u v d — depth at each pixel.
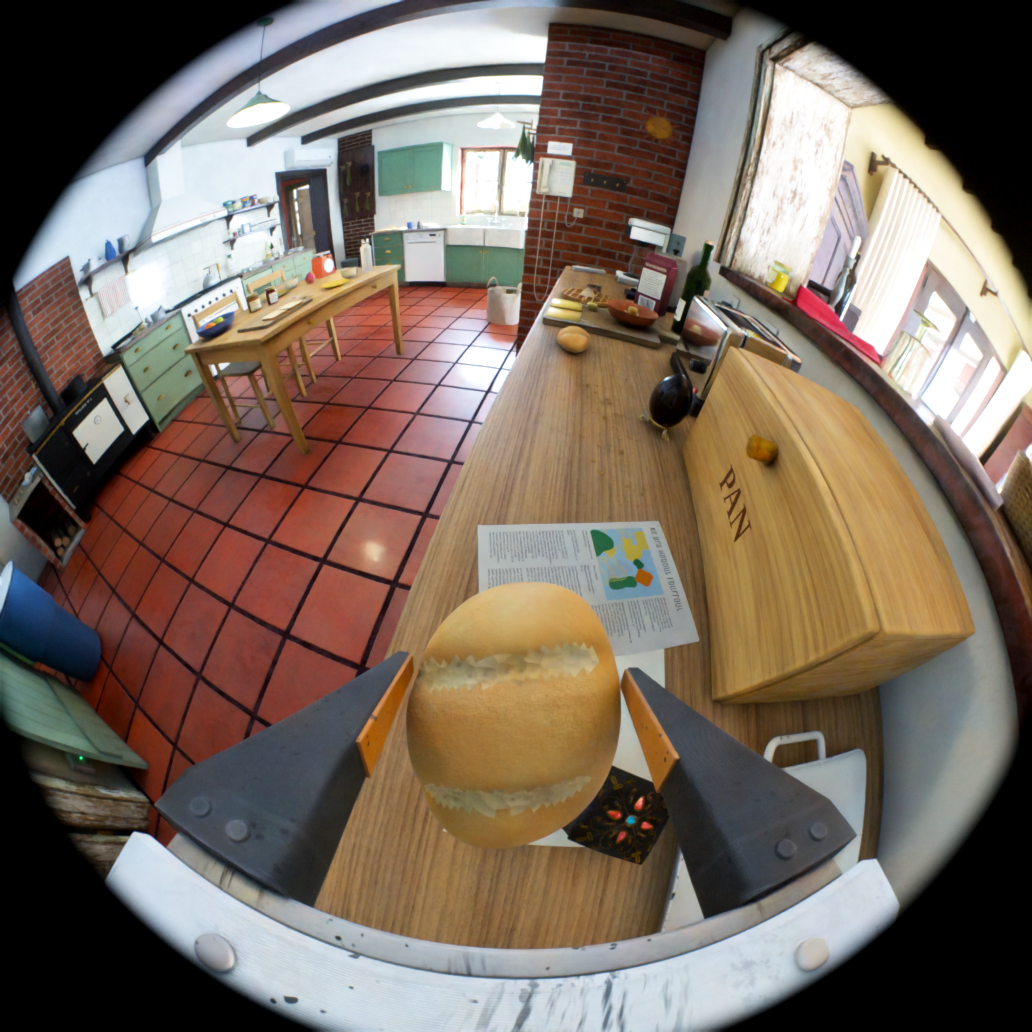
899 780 0.117
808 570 0.169
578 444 0.446
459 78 1.087
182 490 1.412
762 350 0.399
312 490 1.504
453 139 2.508
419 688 0.090
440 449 1.743
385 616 1.154
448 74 1.044
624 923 0.112
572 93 0.866
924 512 0.174
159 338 1.429
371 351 2.503
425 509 1.487
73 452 0.864
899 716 0.169
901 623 0.100
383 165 2.625
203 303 1.737
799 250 0.647
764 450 0.227
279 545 1.287
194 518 1.303
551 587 0.105
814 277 0.903
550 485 0.393
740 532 0.270
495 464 0.408
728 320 0.423
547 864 0.154
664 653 0.273
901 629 0.098
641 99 0.807
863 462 0.202
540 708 0.078
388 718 0.074
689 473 0.417
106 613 0.817
